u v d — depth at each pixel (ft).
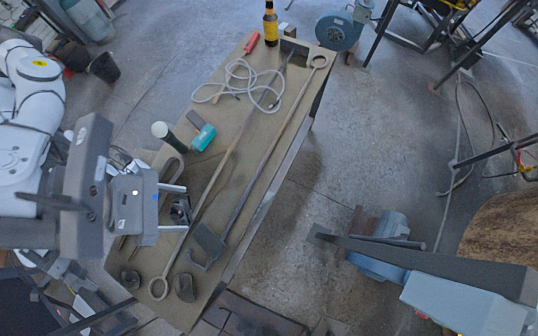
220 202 2.061
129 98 5.444
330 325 3.688
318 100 3.517
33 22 4.606
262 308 3.789
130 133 5.117
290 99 2.300
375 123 4.764
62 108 0.821
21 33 0.817
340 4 6.064
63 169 0.570
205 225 1.962
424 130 4.652
